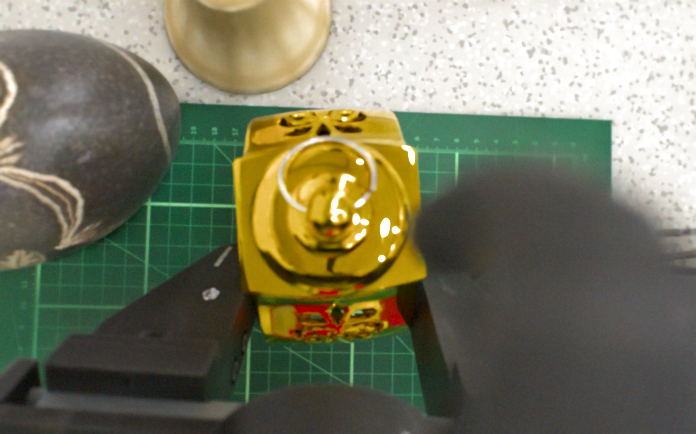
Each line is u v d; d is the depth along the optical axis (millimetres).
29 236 183
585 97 269
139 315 142
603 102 270
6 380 113
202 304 151
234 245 189
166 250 251
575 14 271
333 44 263
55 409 107
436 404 142
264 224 131
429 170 260
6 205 172
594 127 266
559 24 270
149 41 258
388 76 264
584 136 265
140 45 258
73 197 181
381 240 132
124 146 185
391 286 154
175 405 113
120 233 250
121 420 106
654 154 270
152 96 192
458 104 265
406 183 156
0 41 176
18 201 173
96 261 249
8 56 172
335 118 182
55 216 182
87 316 248
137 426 105
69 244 199
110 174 185
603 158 265
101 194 187
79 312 248
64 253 205
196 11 220
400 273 154
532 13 270
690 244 270
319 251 128
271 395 99
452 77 266
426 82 265
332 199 117
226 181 254
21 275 247
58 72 174
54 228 185
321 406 94
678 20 274
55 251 198
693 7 275
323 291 133
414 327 186
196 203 253
